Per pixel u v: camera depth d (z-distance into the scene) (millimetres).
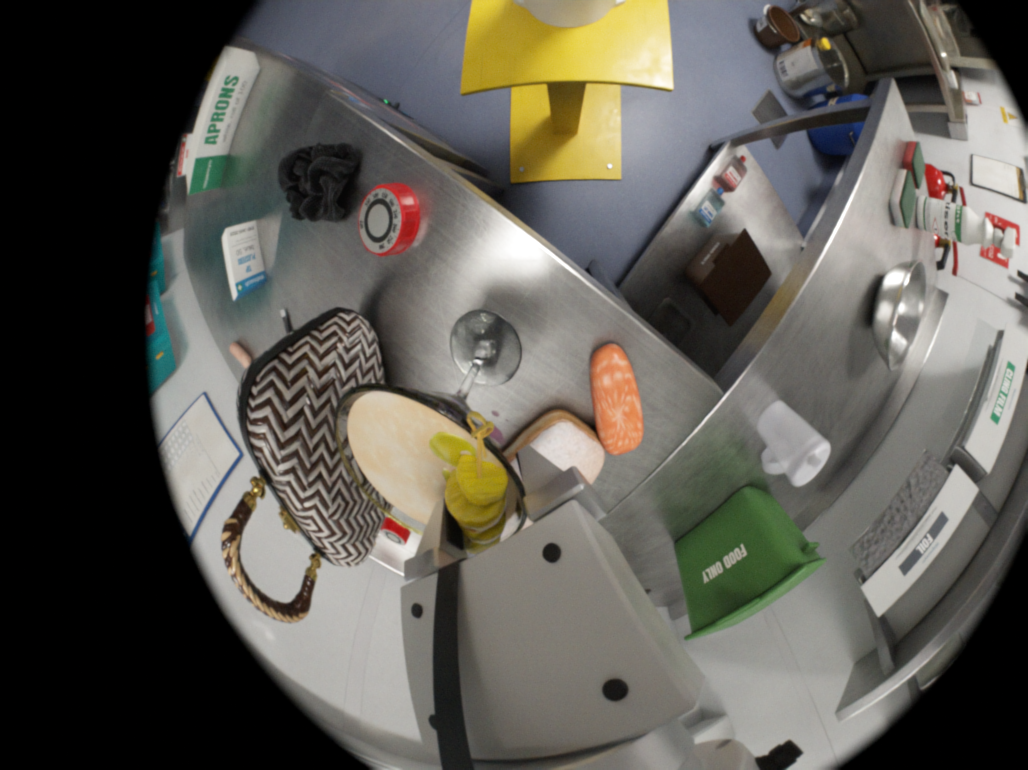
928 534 133
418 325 221
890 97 183
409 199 172
